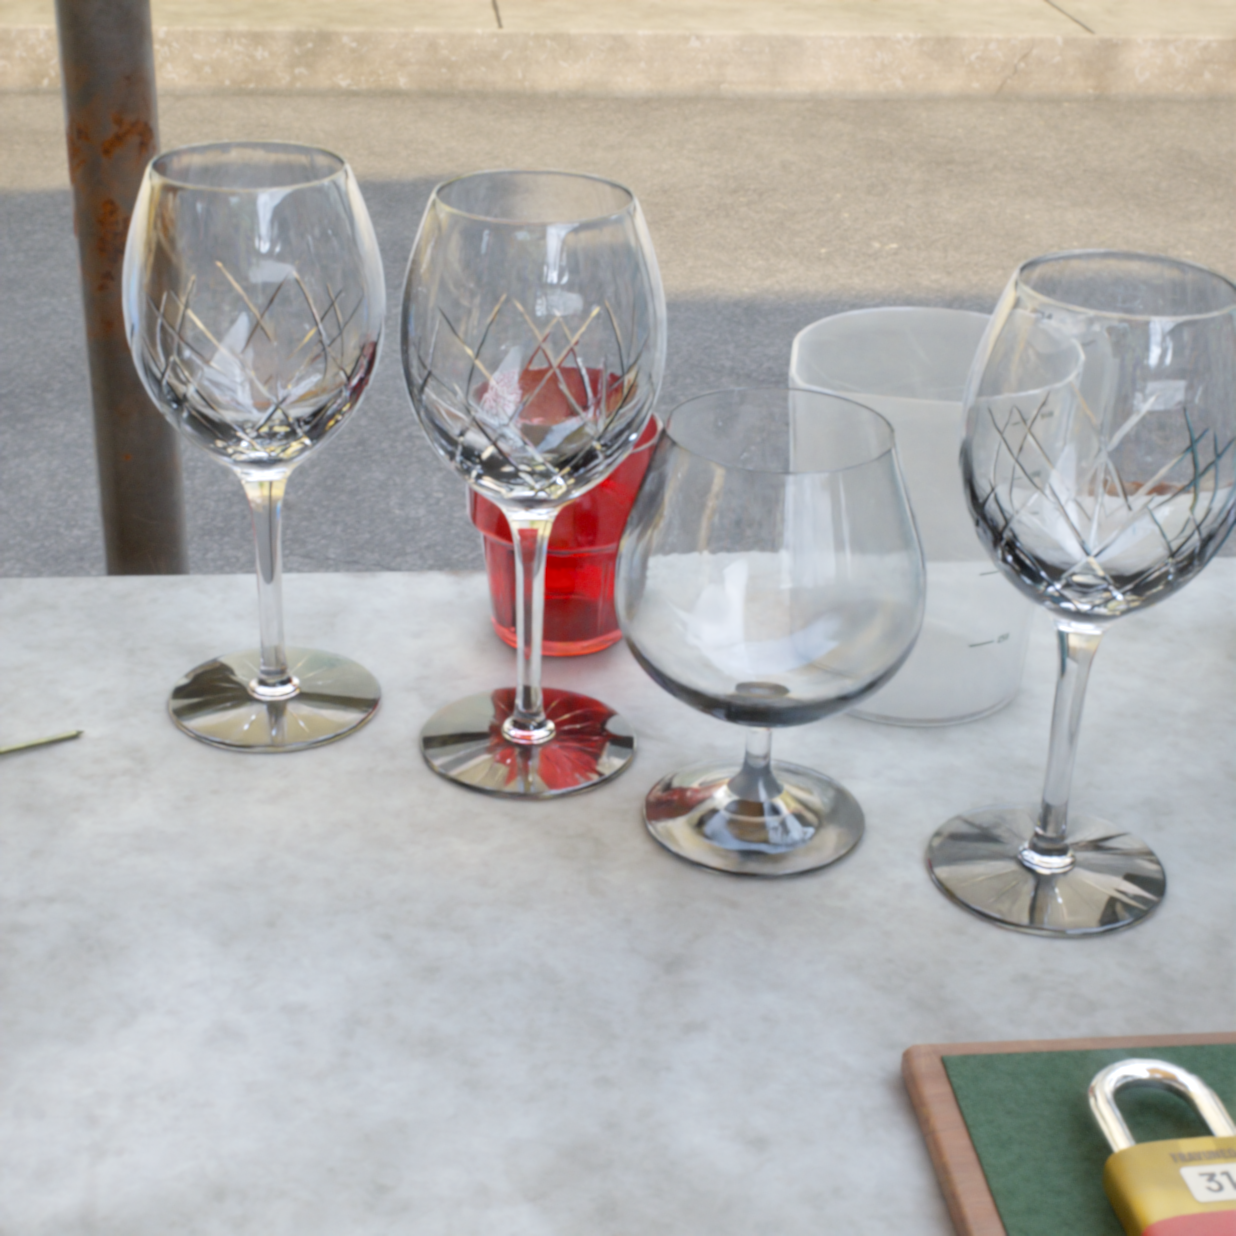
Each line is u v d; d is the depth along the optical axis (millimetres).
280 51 4158
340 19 4215
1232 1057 653
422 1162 619
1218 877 766
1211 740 856
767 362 2893
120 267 1110
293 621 926
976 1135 617
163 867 752
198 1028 672
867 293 3177
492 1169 618
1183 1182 573
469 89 4228
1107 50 4323
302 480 2485
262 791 800
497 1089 650
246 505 2416
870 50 4274
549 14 4322
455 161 3783
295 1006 683
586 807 796
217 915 727
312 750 828
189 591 949
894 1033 680
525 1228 596
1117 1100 633
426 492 2464
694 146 3928
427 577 969
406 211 3493
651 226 3457
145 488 1167
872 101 4294
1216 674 907
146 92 1081
